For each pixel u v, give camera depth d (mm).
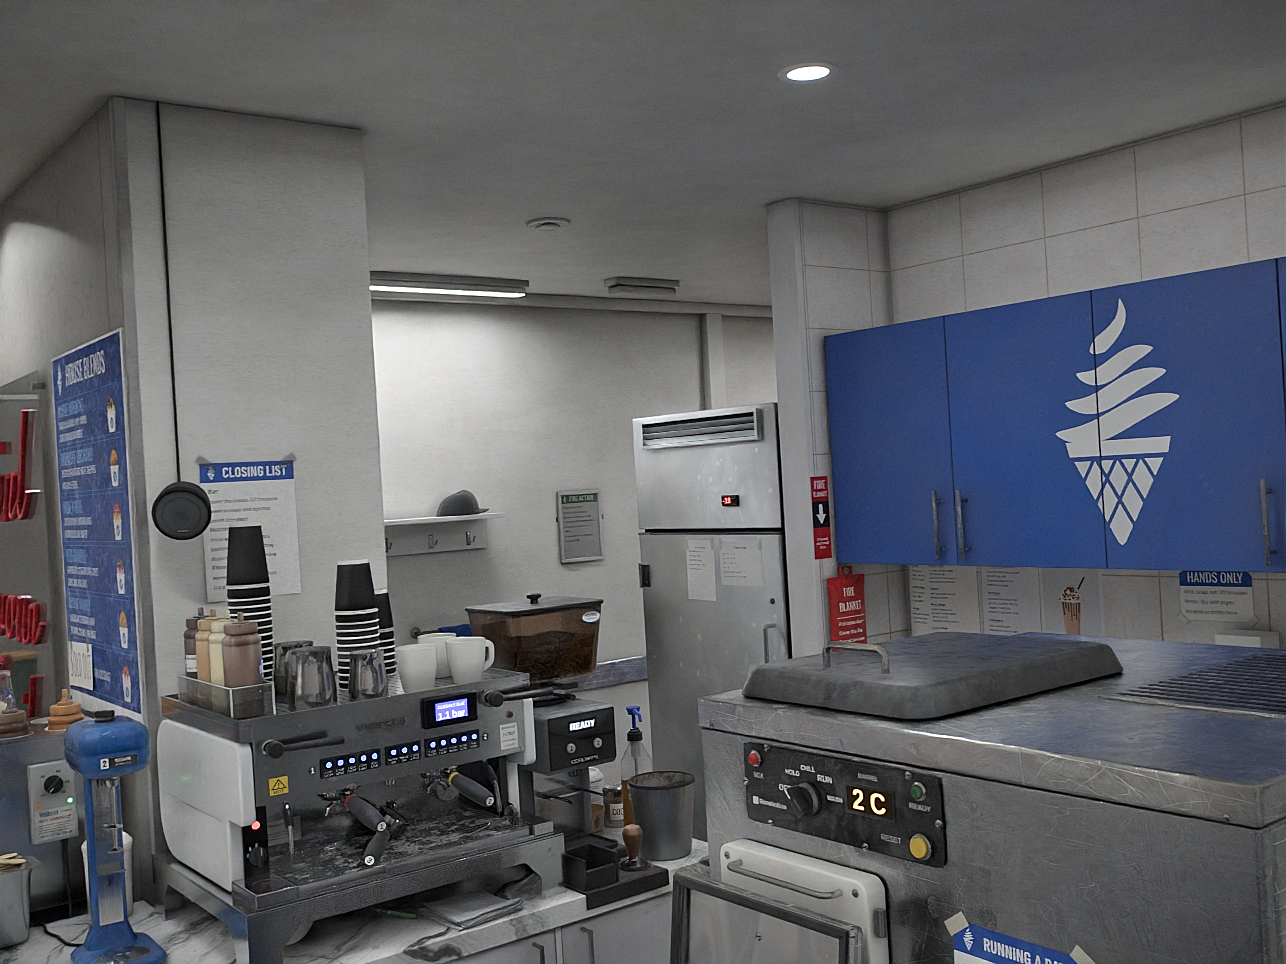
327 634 2868
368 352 2955
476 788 2422
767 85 2810
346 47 2421
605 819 3052
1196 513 3067
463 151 3211
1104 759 1218
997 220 3883
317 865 2354
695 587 4459
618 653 5912
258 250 2802
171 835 2547
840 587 4006
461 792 2451
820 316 4031
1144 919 1190
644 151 3313
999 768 1308
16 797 2651
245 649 2314
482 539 5465
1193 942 1152
